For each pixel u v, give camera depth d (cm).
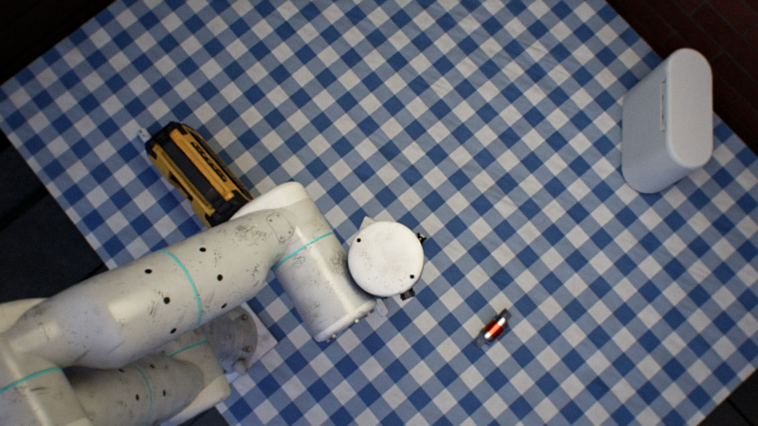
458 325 141.8
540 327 141.7
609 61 152.5
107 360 68.1
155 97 151.0
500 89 151.3
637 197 146.8
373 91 151.2
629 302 142.7
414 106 150.6
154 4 155.1
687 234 145.3
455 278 143.6
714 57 152.5
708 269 143.9
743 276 143.6
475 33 153.7
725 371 140.0
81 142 149.2
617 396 139.2
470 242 145.0
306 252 84.4
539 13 154.6
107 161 148.4
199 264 74.5
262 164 148.2
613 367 140.2
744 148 148.7
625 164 144.5
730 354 140.7
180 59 152.7
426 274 143.8
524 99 150.8
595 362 140.4
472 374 140.0
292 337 141.4
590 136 149.3
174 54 152.9
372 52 152.9
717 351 140.8
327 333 83.8
